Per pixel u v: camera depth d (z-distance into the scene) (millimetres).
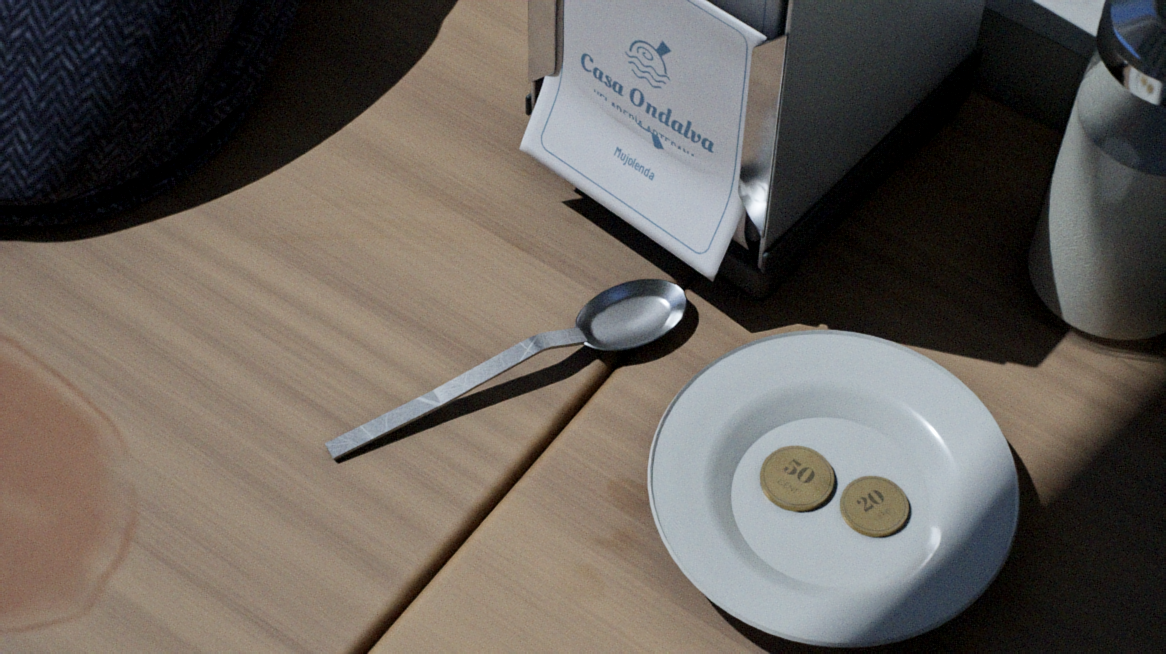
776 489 769
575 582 756
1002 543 749
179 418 791
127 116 820
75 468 777
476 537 765
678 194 801
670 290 820
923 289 830
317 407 794
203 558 758
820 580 752
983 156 867
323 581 754
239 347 809
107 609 746
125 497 772
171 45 820
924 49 814
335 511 770
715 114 766
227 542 762
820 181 803
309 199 849
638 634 745
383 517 769
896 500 768
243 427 789
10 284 823
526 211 848
